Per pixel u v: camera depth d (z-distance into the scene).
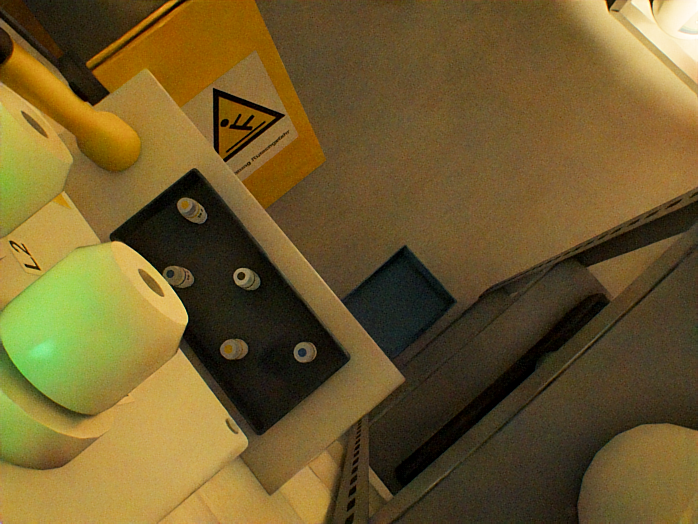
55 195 0.130
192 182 0.411
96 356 0.101
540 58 1.376
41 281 0.106
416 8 1.420
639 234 0.579
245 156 1.130
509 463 0.305
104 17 1.460
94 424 0.112
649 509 0.229
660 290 0.320
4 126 0.113
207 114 0.975
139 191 0.419
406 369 1.141
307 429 0.379
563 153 1.323
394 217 1.311
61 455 0.106
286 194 1.334
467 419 0.680
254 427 0.359
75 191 0.422
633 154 1.315
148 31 0.785
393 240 1.299
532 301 0.740
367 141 1.352
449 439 0.703
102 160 0.397
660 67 1.357
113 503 0.117
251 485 0.357
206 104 0.957
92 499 0.112
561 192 1.304
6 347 0.100
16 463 0.099
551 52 1.378
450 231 1.297
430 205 1.312
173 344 0.114
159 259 0.405
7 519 0.088
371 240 1.302
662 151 1.313
